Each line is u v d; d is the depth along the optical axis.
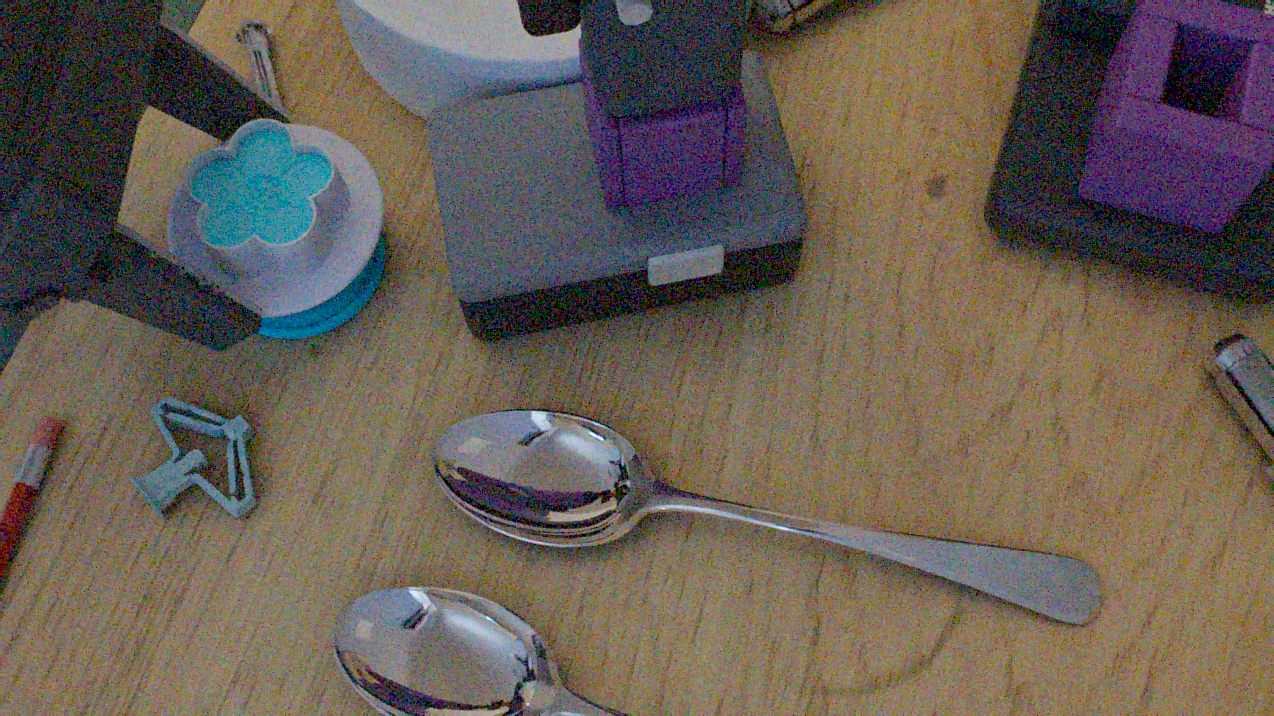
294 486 0.435
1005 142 0.455
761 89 0.434
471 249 0.415
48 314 0.461
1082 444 0.433
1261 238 0.435
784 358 0.447
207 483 0.427
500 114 0.433
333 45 0.500
